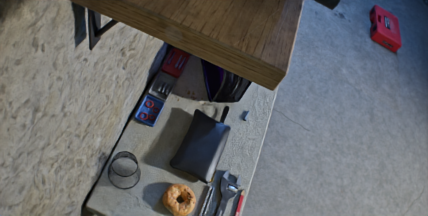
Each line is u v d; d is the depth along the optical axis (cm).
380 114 238.5
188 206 82.7
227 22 20.6
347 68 252.8
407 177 215.6
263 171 186.4
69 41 37.1
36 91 33.5
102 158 80.5
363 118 230.6
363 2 315.4
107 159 85.8
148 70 94.1
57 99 40.6
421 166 225.4
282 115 210.2
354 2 309.0
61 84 40.1
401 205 201.6
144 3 19.5
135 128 92.1
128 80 77.4
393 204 200.1
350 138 217.4
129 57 68.8
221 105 104.3
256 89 111.5
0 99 26.8
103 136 71.3
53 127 43.1
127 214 79.6
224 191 88.9
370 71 260.5
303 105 219.5
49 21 30.1
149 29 20.6
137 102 96.0
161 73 102.8
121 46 58.2
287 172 190.4
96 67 51.6
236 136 100.2
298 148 201.0
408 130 240.1
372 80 255.5
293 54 241.6
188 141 90.7
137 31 63.4
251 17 21.5
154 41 80.7
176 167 86.6
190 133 92.4
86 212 88.3
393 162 218.5
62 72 38.7
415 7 357.1
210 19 20.3
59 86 39.7
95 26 37.6
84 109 54.2
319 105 223.8
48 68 34.4
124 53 65.4
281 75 20.1
